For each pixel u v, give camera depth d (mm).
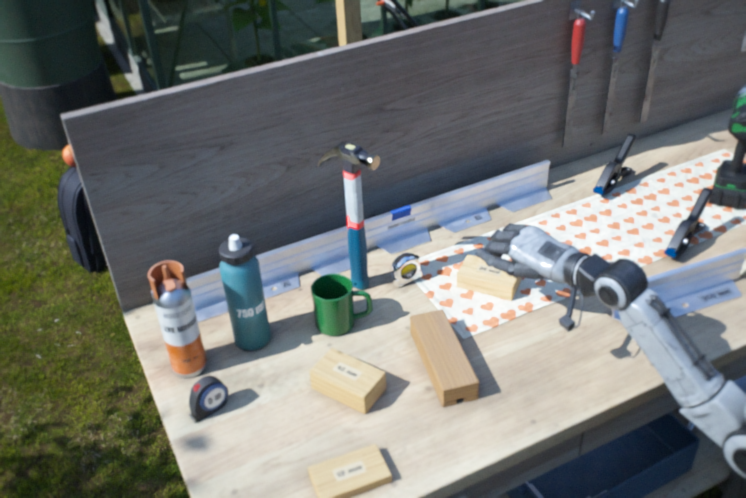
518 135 1893
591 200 1886
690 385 1329
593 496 2000
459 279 1641
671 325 1332
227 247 1425
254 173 1612
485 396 1421
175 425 1399
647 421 1546
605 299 1360
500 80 1778
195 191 1572
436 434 1359
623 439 2134
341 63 1570
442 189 1873
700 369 1325
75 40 3740
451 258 1734
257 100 1529
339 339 1552
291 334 1569
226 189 1602
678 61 2011
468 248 1760
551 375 1454
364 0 5381
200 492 1287
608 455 2096
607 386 1427
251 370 1497
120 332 2875
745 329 1526
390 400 1423
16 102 3828
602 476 2045
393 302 1631
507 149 1901
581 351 1499
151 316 1630
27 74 3724
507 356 1497
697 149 2047
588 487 2021
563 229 1800
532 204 1881
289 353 1528
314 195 1711
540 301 1612
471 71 1728
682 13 1927
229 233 1662
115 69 4665
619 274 1337
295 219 1722
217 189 1593
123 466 2404
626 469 2059
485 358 1495
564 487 2024
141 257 1595
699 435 2145
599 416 1389
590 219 1825
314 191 1705
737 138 1706
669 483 2030
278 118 1571
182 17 3829
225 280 1438
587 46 1843
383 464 1292
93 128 1411
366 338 1551
